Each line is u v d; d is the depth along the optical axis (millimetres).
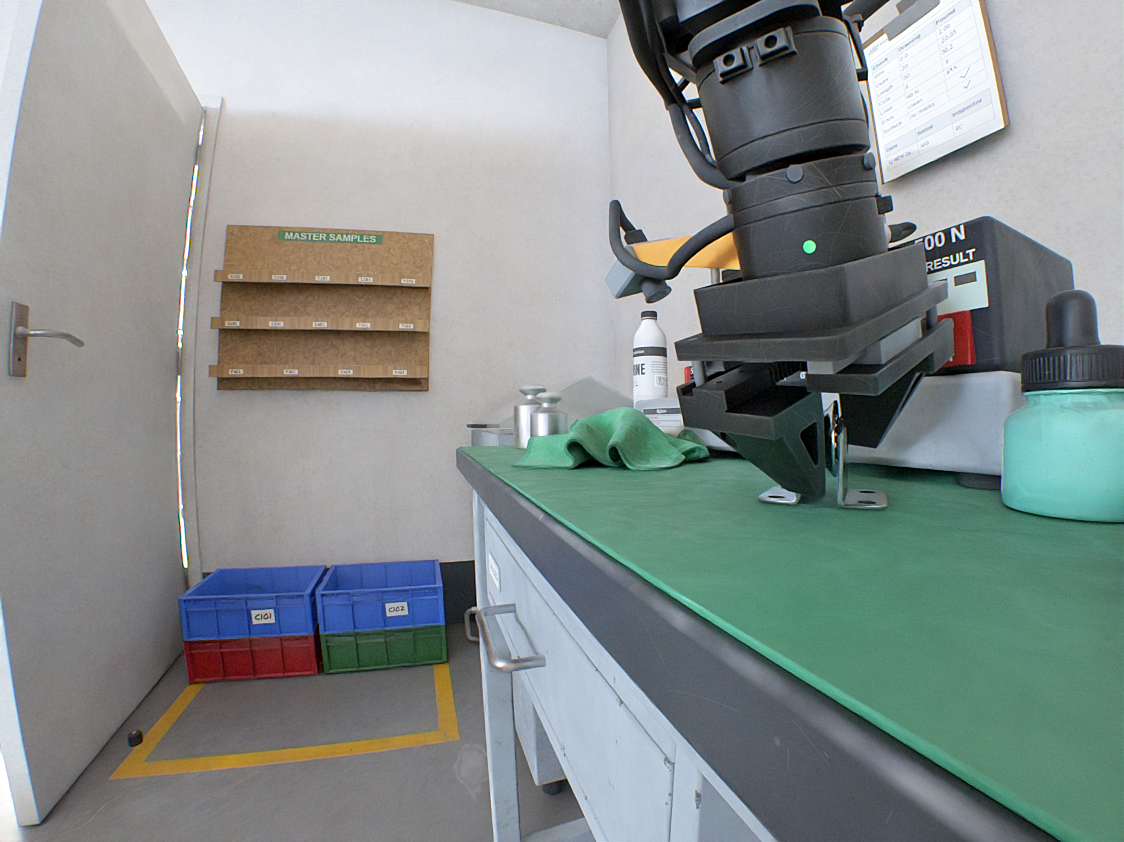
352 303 1577
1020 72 496
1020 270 191
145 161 1043
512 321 1808
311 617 1254
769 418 139
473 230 1751
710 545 128
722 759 69
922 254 151
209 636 1150
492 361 1780
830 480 246
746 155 137
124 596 982
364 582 1564
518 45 1809
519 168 1816
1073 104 445
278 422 1497
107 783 723
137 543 1070
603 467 348
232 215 1426
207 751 866
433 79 1680
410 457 1668
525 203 1826
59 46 665
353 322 1497
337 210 1563
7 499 630
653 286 251
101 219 882
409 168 1656
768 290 137
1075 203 459
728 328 158
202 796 739
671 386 1514
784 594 88
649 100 1585
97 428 910
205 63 1363
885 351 134
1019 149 514
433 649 1395
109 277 937
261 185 1459
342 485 1577
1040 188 496
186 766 810
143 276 1101
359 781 845
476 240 1755
